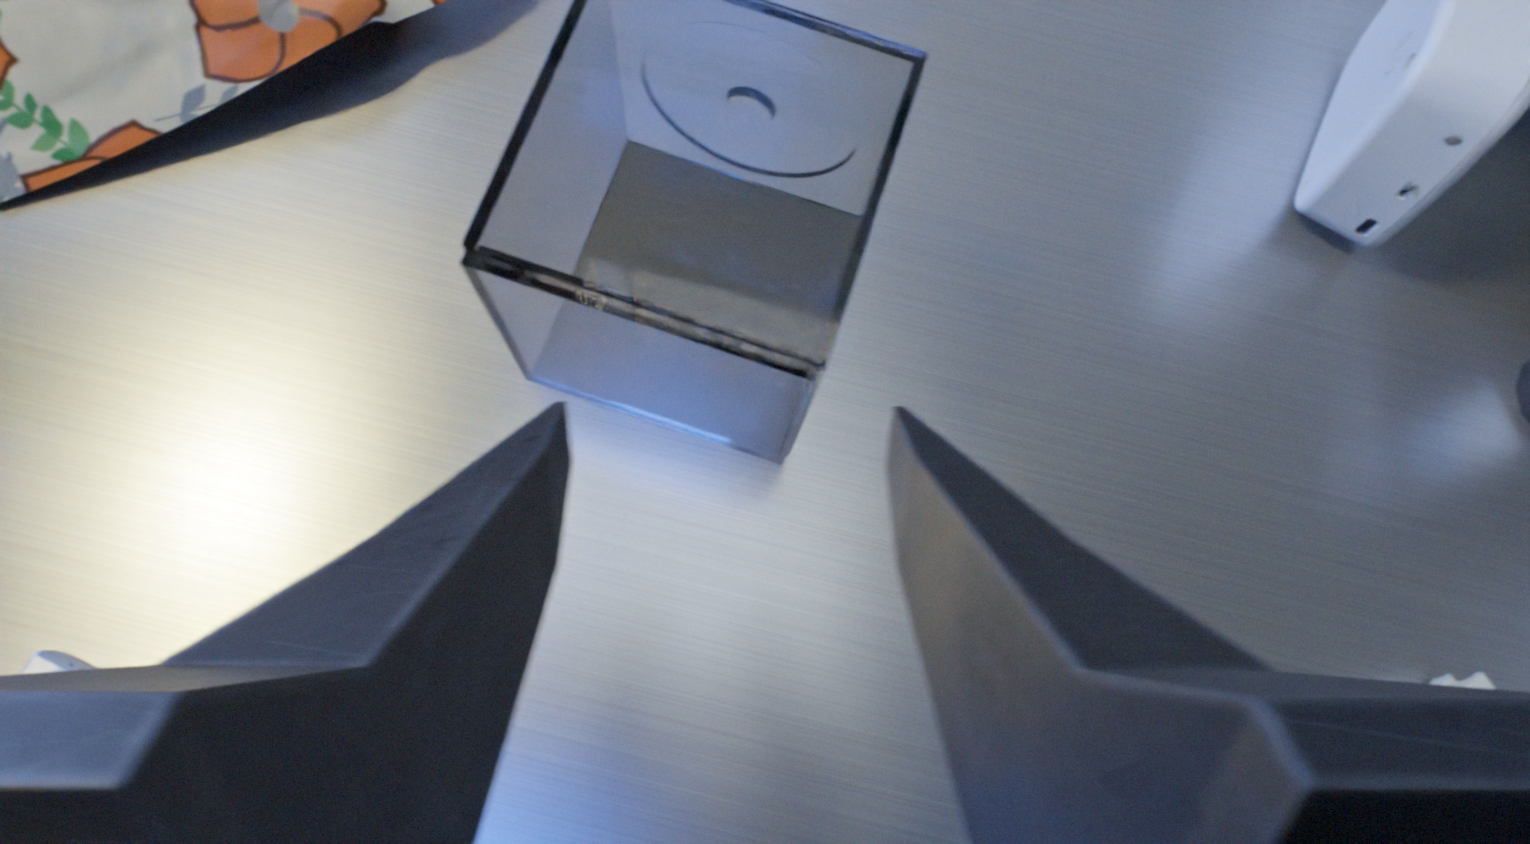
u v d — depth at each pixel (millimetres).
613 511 247
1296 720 52
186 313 253
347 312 256
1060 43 294
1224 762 56
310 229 262
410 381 252
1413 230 285
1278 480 262
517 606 106
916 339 265
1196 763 59
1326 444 265
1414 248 284
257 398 248
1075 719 75
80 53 244
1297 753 50
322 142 269
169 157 264
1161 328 271
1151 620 81
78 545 236
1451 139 224
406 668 79
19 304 251
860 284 268
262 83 272
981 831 98
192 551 237
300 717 64
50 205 258
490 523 95
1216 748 57
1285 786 50
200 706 53
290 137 268
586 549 244
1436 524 262
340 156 268
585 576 242
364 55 277
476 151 271
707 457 253
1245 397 268
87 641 230
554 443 116
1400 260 282
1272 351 272
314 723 66
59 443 242
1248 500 260
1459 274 283
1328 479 263
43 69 245
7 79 245
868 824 231
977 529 95
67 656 226
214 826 55
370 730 74
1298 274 279
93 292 253
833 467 254
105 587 234
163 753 50
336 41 277
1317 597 254
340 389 251
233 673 64
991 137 284
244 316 254
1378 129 234
